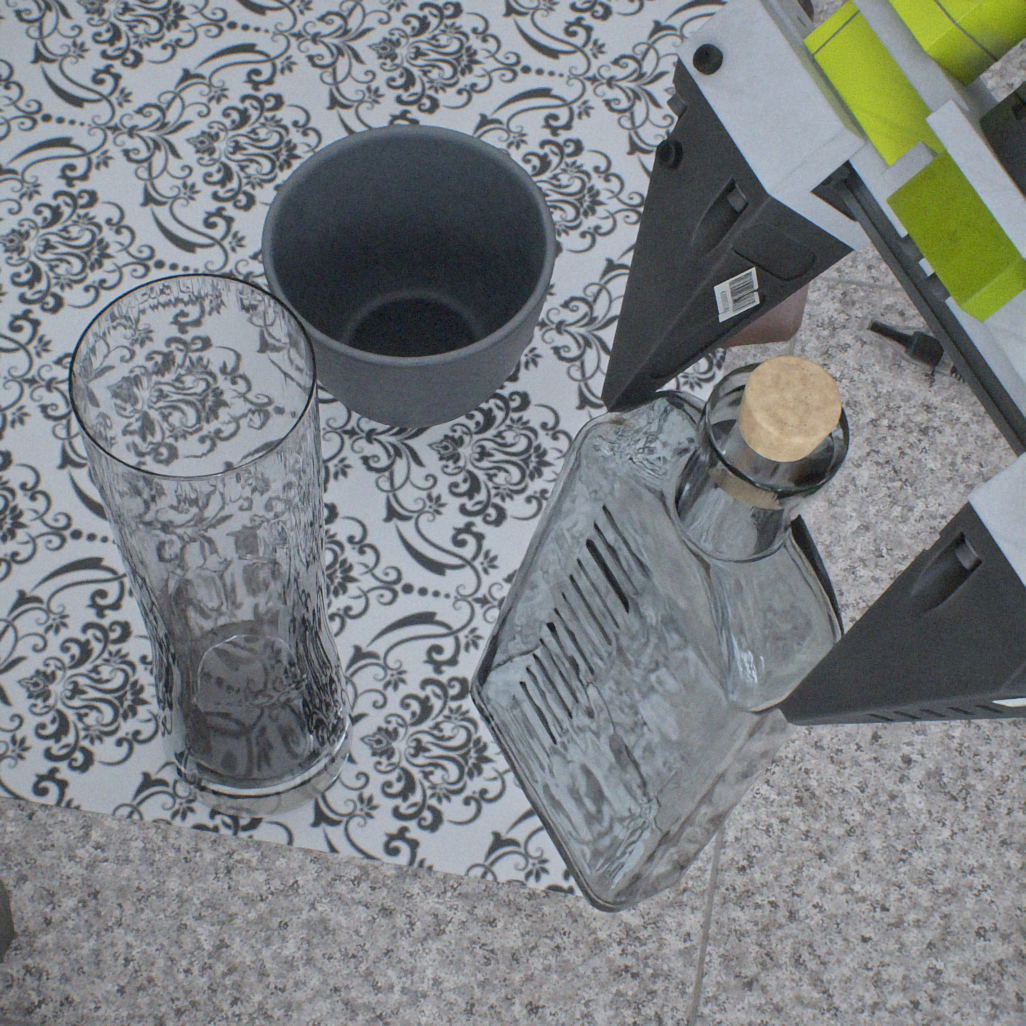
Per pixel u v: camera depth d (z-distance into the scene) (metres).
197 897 0.723
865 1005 0.709
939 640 0.461
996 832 0.736
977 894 0.727
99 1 0.890
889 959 0.716
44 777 0.740
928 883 0.728
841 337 0.824
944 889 0.727
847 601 0.774
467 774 0.742
